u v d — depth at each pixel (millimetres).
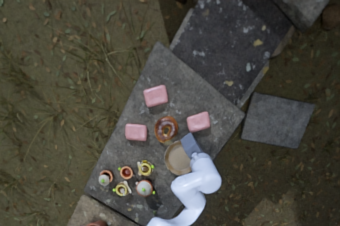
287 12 753
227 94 887
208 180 609
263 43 815
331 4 1188
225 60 840
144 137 871
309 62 1350
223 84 873
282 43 839
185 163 931
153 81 812
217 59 839
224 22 792
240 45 819
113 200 1015
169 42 1327
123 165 946
